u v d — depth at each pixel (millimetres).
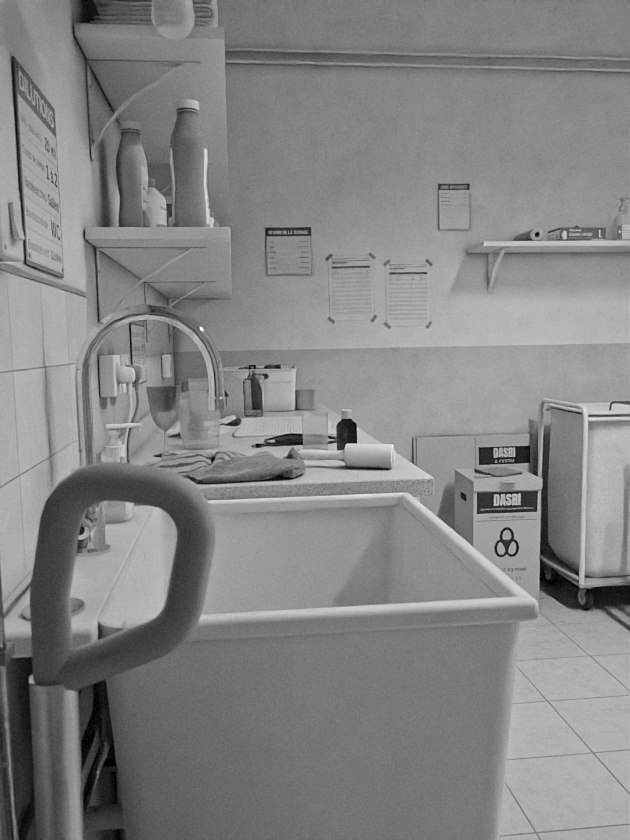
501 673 829
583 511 3019
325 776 826
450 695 826
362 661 807
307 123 3250
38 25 1056
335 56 3231
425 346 3418
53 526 490
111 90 1574
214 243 1417
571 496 3168
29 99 977
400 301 3381
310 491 1394
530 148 3370
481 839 862
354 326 3372
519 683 2471
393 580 1405
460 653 818
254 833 828
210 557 511
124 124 1546
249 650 790
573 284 3463
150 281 2228
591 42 3347
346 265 3336
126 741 796
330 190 3292
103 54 1380
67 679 502
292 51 3178
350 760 826
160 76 1498
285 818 829
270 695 802
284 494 1390
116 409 1649
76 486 489
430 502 3460
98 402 1433
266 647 791
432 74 3285
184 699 791
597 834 1713
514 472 3203
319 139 3263
